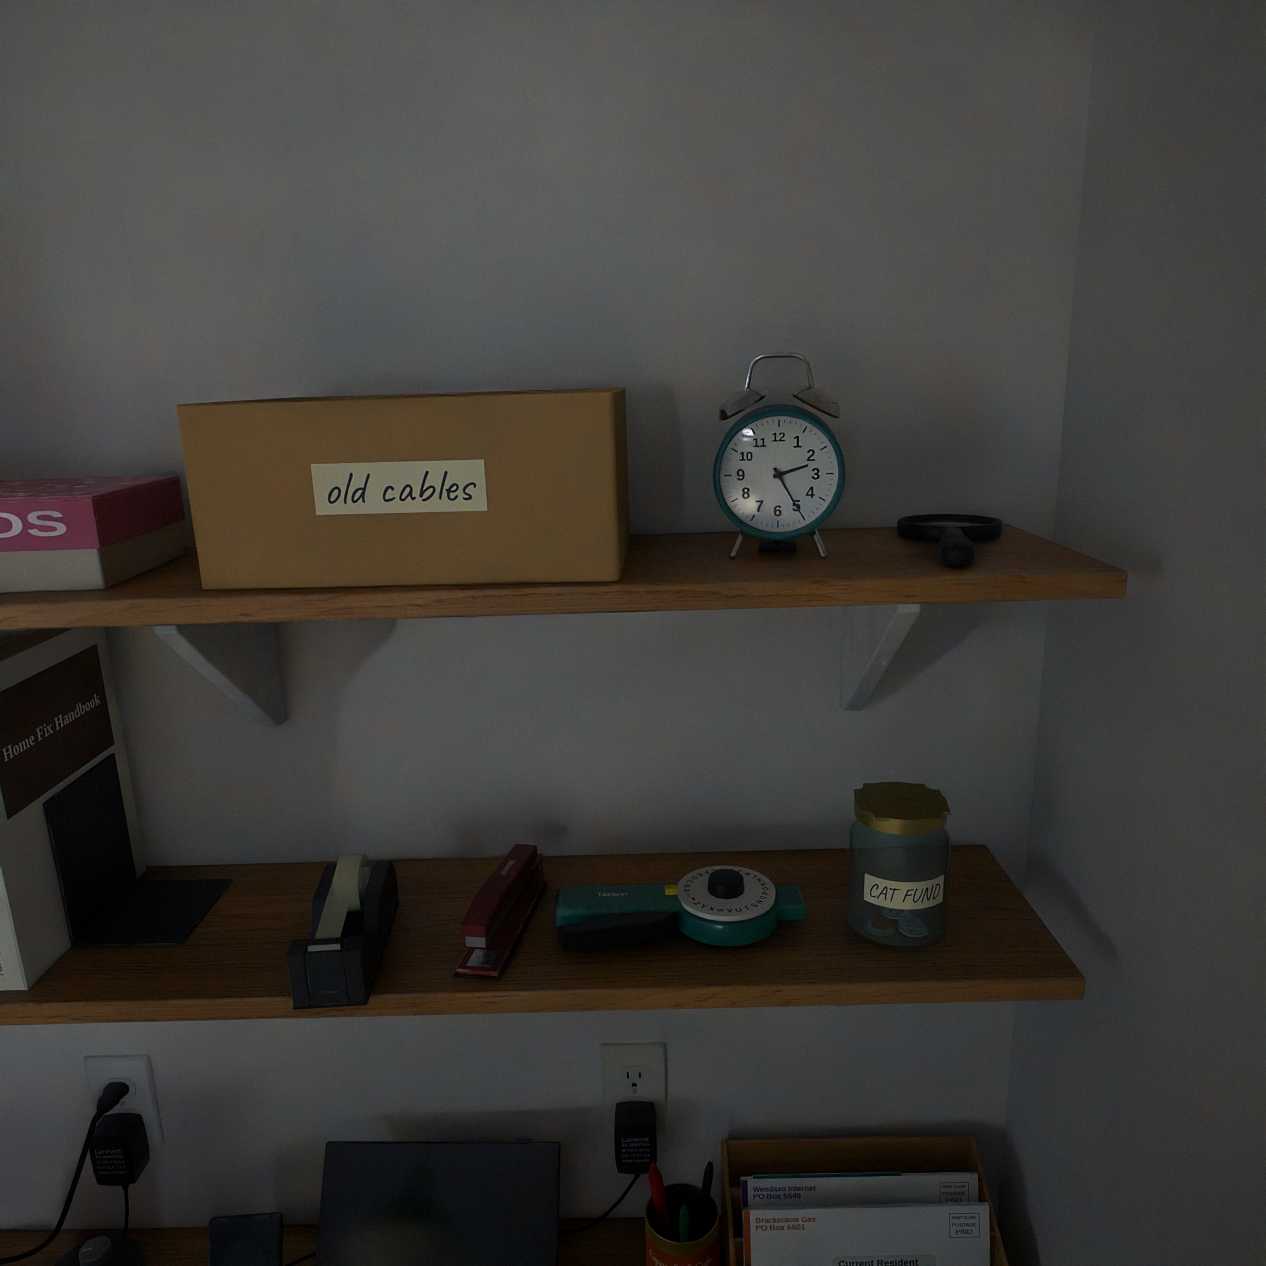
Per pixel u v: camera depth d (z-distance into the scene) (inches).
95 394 33.64
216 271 32.60
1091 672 32.16
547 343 33.16
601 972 30.37
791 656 35.99
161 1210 42.56
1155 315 27.61
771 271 32.55
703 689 36.33
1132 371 28.97
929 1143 40.35
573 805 37.55
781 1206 38.79
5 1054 40.52
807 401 27.75
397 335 33.11
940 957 30.60
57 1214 42.63
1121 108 29.18
